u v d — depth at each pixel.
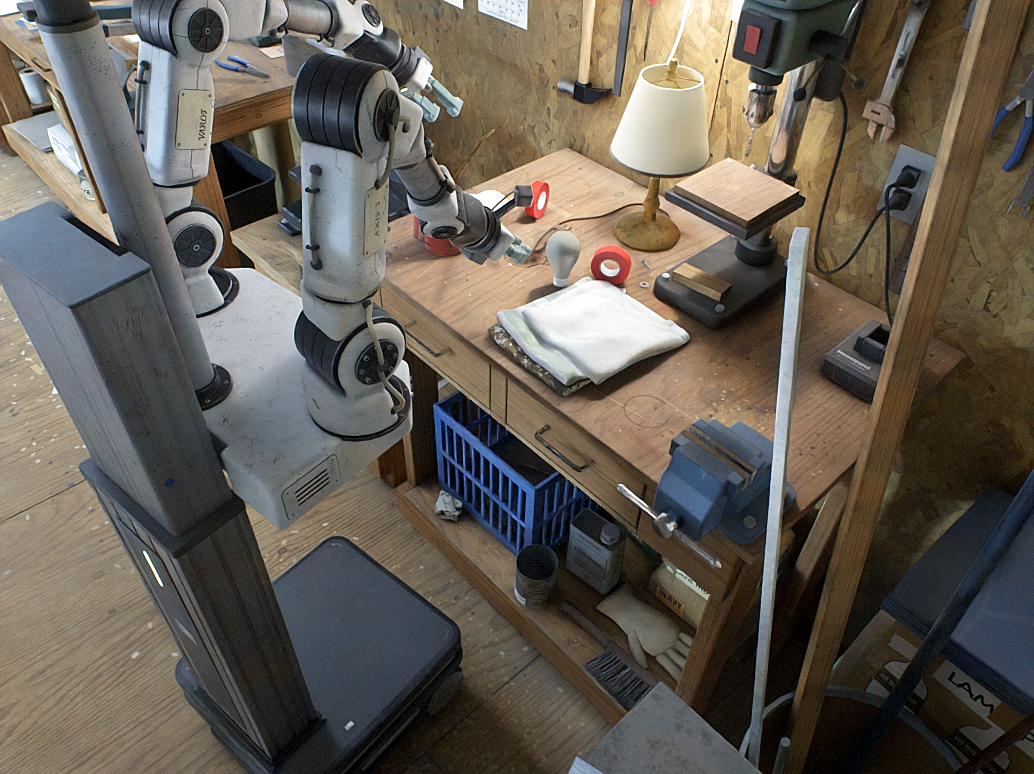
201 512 1.008
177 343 0.861
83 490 2.186
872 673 1.349
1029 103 1.060
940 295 0.841
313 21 1.121
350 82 0.747
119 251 0.827
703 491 0.952
